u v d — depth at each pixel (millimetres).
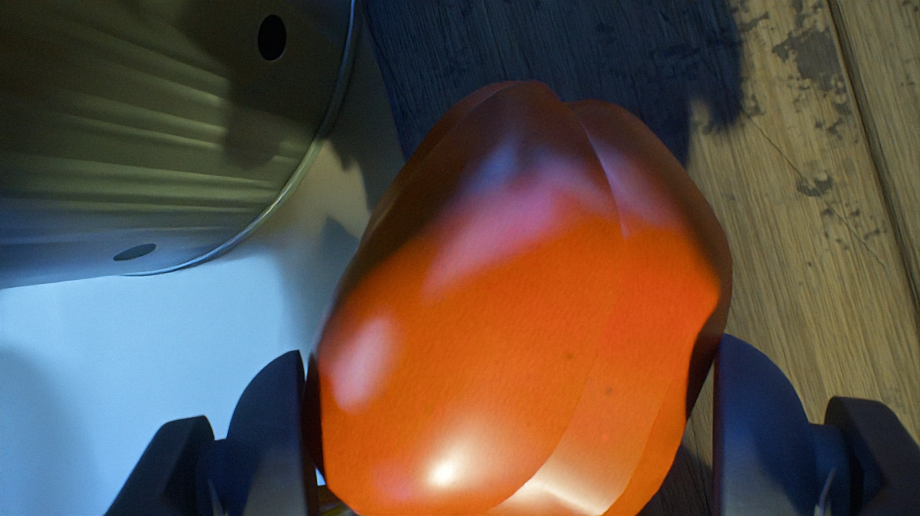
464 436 74
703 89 128
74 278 138
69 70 82
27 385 195
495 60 142
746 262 129
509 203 73
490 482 78
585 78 136
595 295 74
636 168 79
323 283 158
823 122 122
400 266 75
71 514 193
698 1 127
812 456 73
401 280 75
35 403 194
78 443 190
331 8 136
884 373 122
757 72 125
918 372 120
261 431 76
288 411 77
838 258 123
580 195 75
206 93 108
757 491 67
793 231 125
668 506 138
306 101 138
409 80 149
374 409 76
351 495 81
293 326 162
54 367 191
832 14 122
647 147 82
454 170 79
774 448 69
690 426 135
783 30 123
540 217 73
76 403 189
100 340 184
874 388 123
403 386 74
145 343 178
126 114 95
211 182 126
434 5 145
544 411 76
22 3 72
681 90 130
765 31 124
